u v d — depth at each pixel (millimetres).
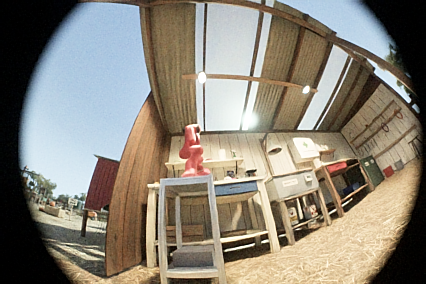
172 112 2116
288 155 2315
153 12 926
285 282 372
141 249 829
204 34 1227
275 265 614
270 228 1015
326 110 2424
